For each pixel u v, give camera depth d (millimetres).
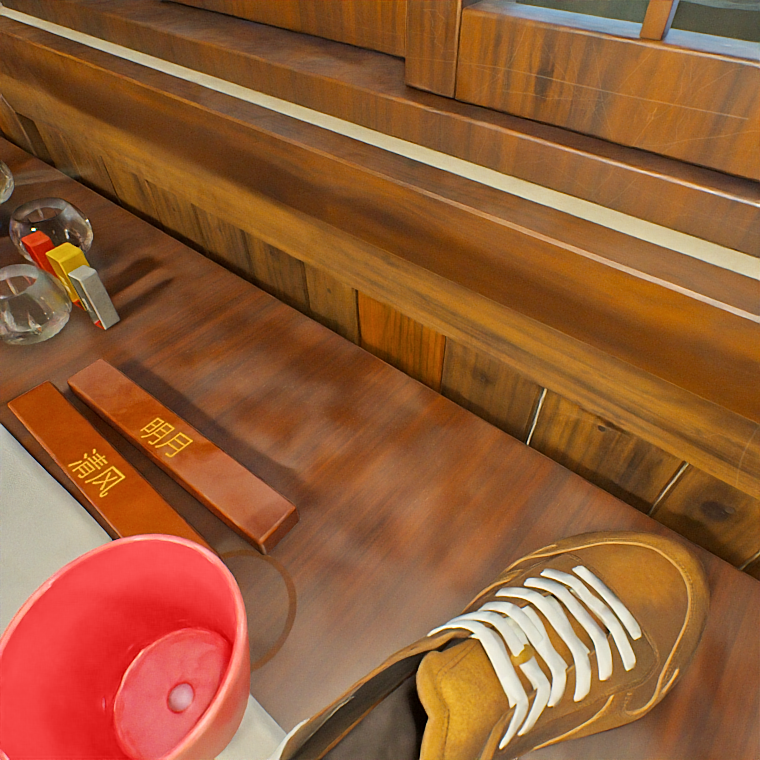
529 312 349
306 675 308
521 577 289
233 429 432
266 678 308
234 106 457
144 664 305
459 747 205
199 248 674
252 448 419
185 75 513
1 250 618
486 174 364
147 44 545
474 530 368
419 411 441
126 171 685
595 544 318
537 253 320
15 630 235
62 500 388
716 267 287
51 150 821
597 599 279
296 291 579
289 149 414
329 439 424
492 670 233
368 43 448
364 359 484
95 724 273
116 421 413
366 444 419
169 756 202
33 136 811
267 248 567
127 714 288
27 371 482
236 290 558
